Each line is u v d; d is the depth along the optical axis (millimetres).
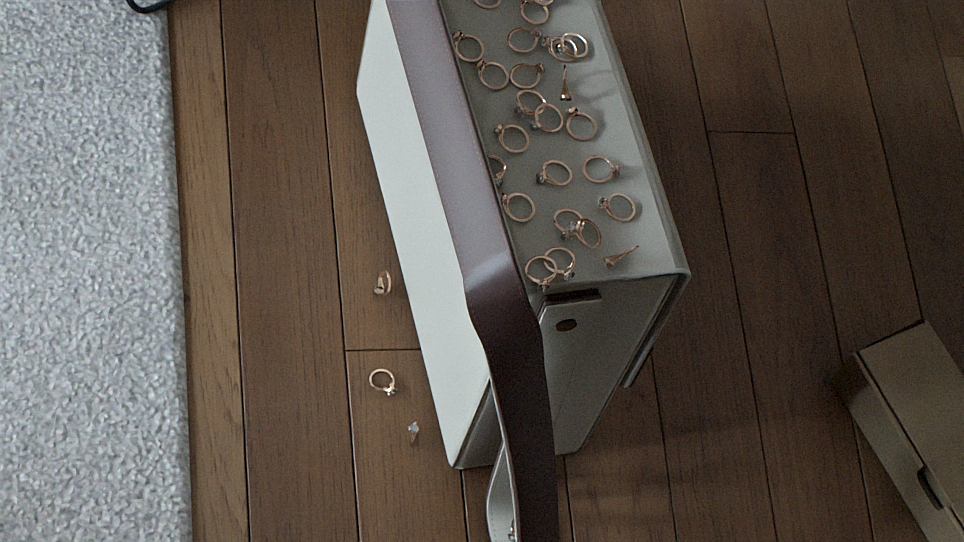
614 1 1556
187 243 1461
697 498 1393
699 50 1540
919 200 1494
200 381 1420
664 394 1423
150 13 1533
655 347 1438
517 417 1168
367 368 1426
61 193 1469
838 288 1461
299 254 1460
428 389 1421
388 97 1389
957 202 1494
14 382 1411
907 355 1383
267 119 1504
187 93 1511
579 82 1165
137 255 1451
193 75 1518
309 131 1501
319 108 1509
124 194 1470
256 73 1520
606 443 1408
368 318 1441
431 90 1141
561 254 1120
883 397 1375
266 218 1471
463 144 1118
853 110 1524
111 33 1525
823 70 1538
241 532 1377
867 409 1393
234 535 1376
